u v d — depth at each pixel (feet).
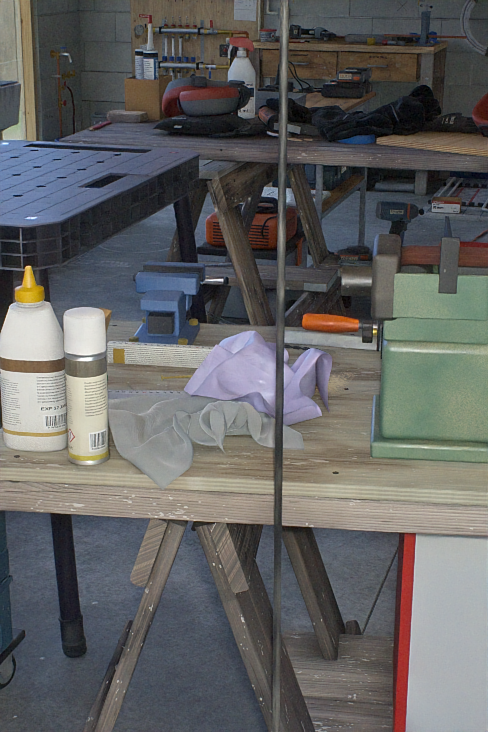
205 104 12.489
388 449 5.234
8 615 8.239
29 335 5.144
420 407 5.195
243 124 12.788
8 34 35.513
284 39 4.173
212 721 8.290
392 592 9.945
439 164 11.656
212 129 12.563
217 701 8.508
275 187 18.812
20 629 8.517
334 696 6.693
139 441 5.335
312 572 6.992
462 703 5.903
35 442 5.281
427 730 5.970
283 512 5.094
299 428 5.580
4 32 35.530
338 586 10.032
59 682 8.715
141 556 5.265
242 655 5.403
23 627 9.408
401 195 25.490
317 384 5.770
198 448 5.354
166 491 5.125
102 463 5.195
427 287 5.048
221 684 8.702
